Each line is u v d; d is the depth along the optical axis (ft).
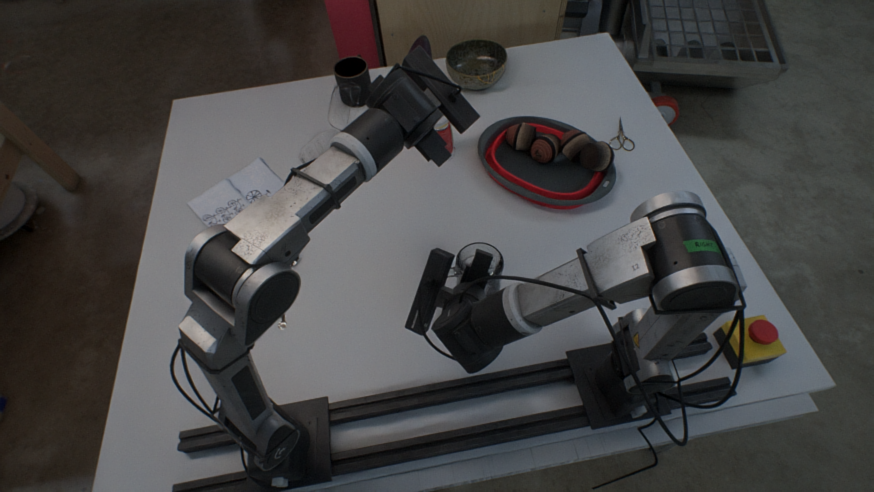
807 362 2.551
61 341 5.562
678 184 3.265
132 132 7.513
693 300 1.247
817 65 7.494
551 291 1.481
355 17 4.323
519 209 3.222
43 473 4.764
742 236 5.839
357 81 3.660
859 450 4.475
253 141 3.733
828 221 5.890
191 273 1.402
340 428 2.496
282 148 3.672
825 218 5.917
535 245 3.056
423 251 3.078
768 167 6.415
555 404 2.503
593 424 2.326
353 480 2.355
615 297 1.357
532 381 2.477
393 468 2.375
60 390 5.233
